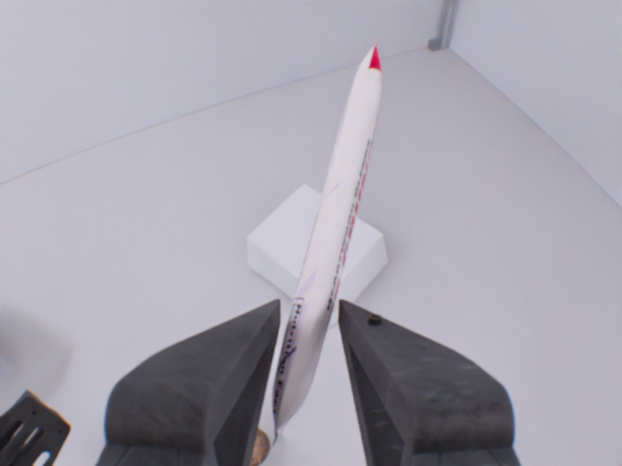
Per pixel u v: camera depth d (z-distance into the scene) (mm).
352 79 686
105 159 607
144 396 69
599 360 395
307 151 590
